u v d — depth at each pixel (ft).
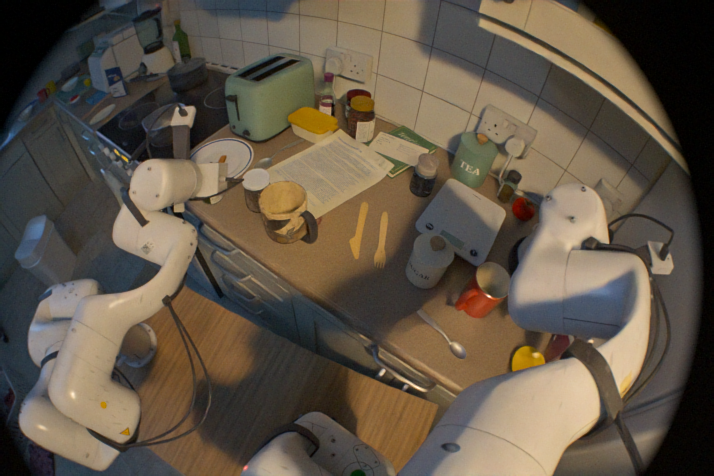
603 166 1.948
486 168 2.531
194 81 3.487
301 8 2.543
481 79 2.202
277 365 2.508
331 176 2.713
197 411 2.273
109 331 1.112
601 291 0.618
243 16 2.954
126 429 1.078
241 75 2.564
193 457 2.081
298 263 2.286
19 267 5.437
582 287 0.664
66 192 6.190
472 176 2.621
